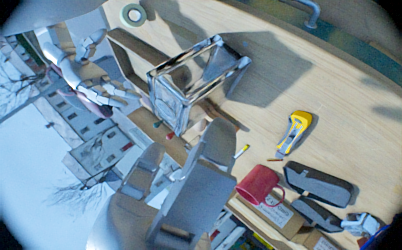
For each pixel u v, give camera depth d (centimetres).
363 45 27.5
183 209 9.6
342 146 29.0
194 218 9.7
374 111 21.6
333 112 26.2
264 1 33.0
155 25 42.3
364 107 22.3
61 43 35.8
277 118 35.8
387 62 25.7
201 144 11.7
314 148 34.1
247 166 61.8
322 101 26.4
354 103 23.0
